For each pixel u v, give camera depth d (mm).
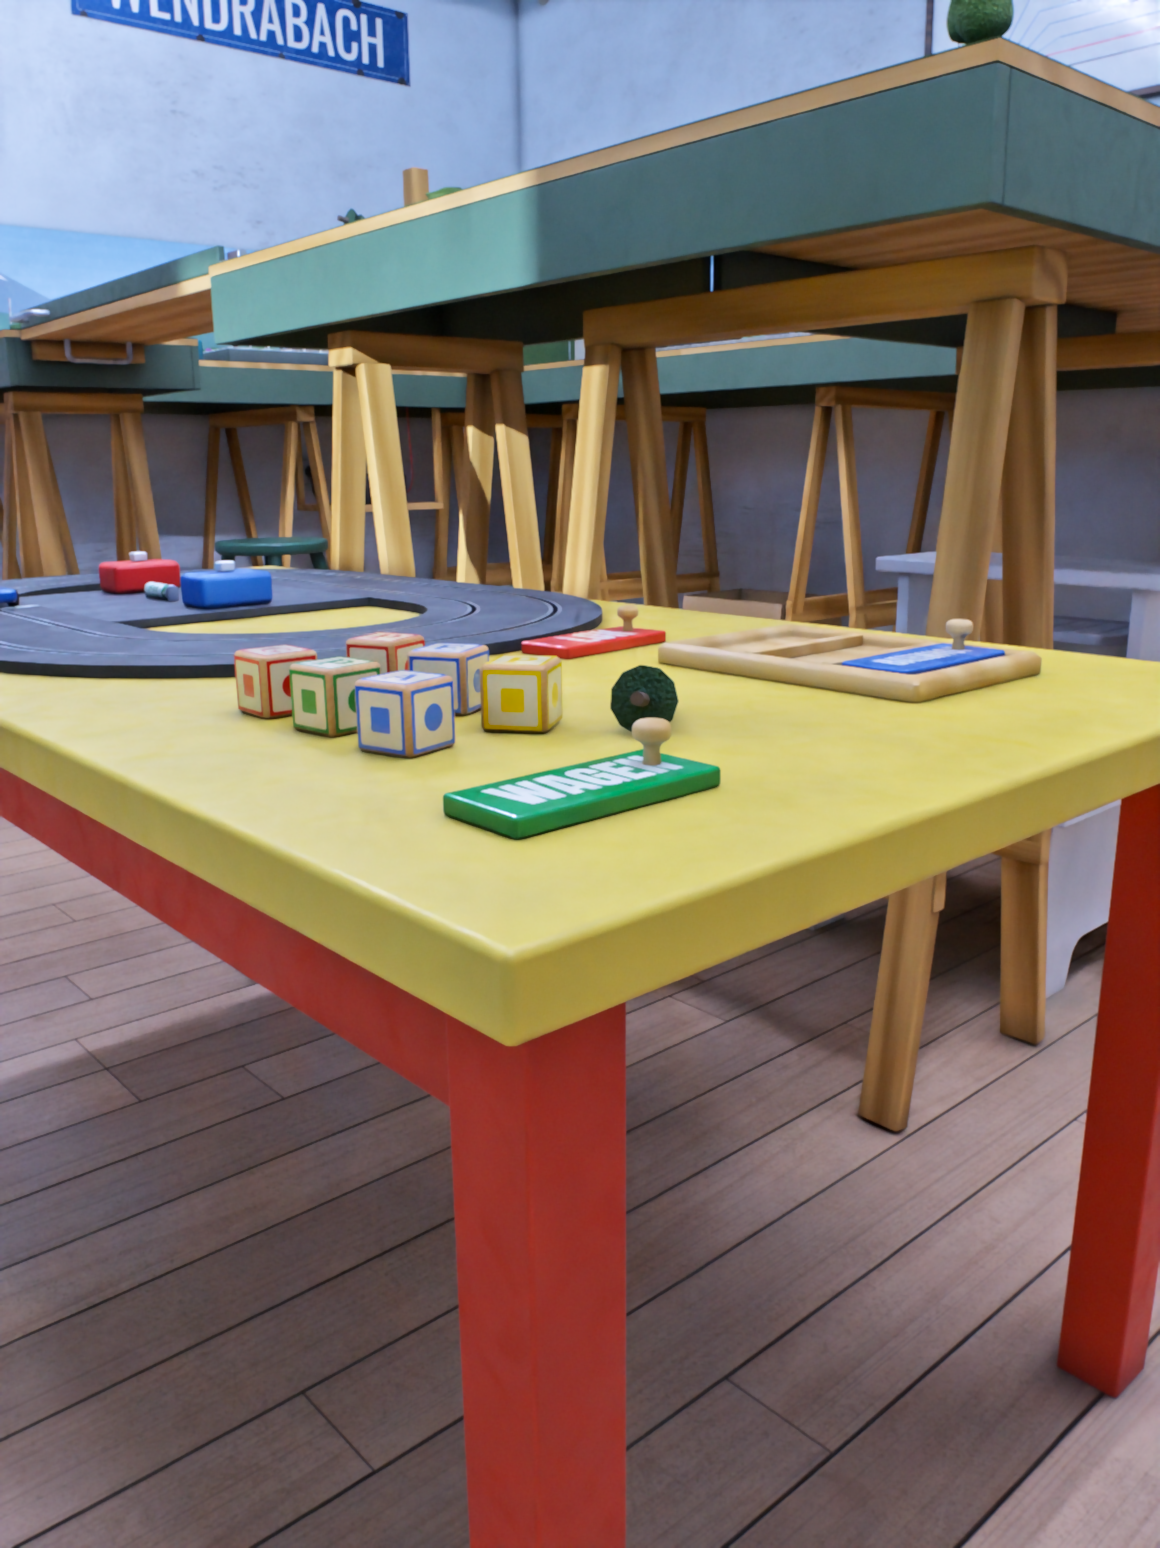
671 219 1083
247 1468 779
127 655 813
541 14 4393
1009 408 1059
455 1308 932
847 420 2949
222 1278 966
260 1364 872
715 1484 763
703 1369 862
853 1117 1195
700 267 1574
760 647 827
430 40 4270
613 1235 428
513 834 427
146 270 1965
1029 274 1028
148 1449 794
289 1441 801
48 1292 950
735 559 4168
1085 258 1667
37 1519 739
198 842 473
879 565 1682
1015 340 1046
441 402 3741
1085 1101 1216
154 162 3725
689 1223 1031
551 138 4469
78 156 3577
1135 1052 771
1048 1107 1206
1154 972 752
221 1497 756
